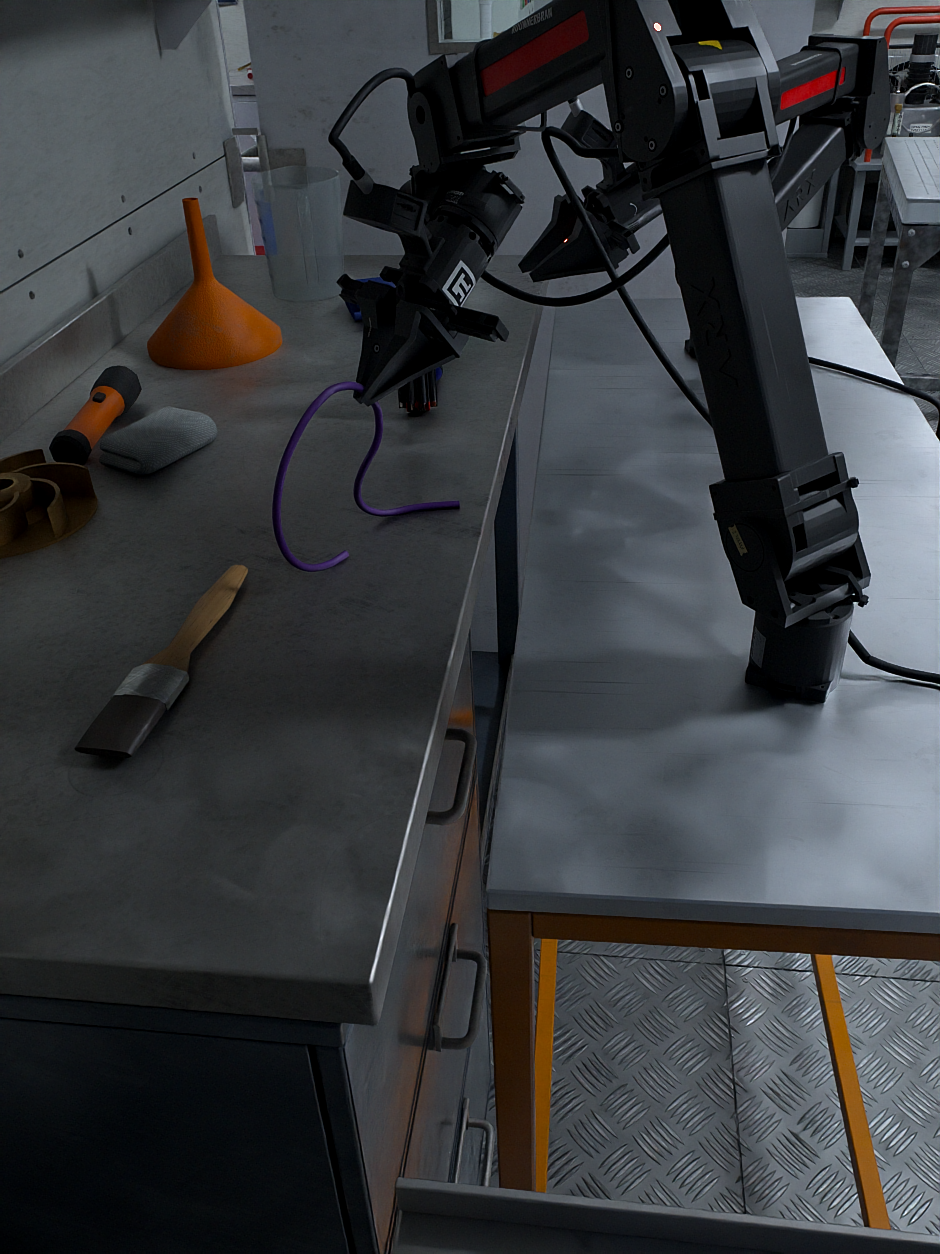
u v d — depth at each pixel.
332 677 0.739
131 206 1.406
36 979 0.559
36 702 0.727
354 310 1.375
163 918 0.566
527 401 1.939
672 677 0.725
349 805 0.632
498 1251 0.459
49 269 1.210
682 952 1.657
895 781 0.633
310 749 0.676
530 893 0.572
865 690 0.706
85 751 0.670
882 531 0.881
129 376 1.146
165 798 0.643
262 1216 0.672
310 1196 0.651
